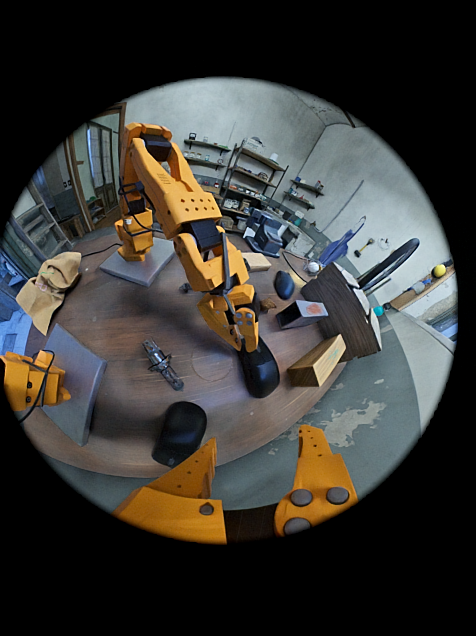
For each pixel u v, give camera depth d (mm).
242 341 197
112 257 196
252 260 311
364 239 774
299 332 270
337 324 248
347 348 216
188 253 81
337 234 1151
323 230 1350
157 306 197
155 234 303
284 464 65
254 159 1061
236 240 411
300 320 221
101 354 123
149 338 166
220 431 124
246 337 142
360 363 212
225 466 86
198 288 104
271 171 1276
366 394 97
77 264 140
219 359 185
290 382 196
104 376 110
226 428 129
